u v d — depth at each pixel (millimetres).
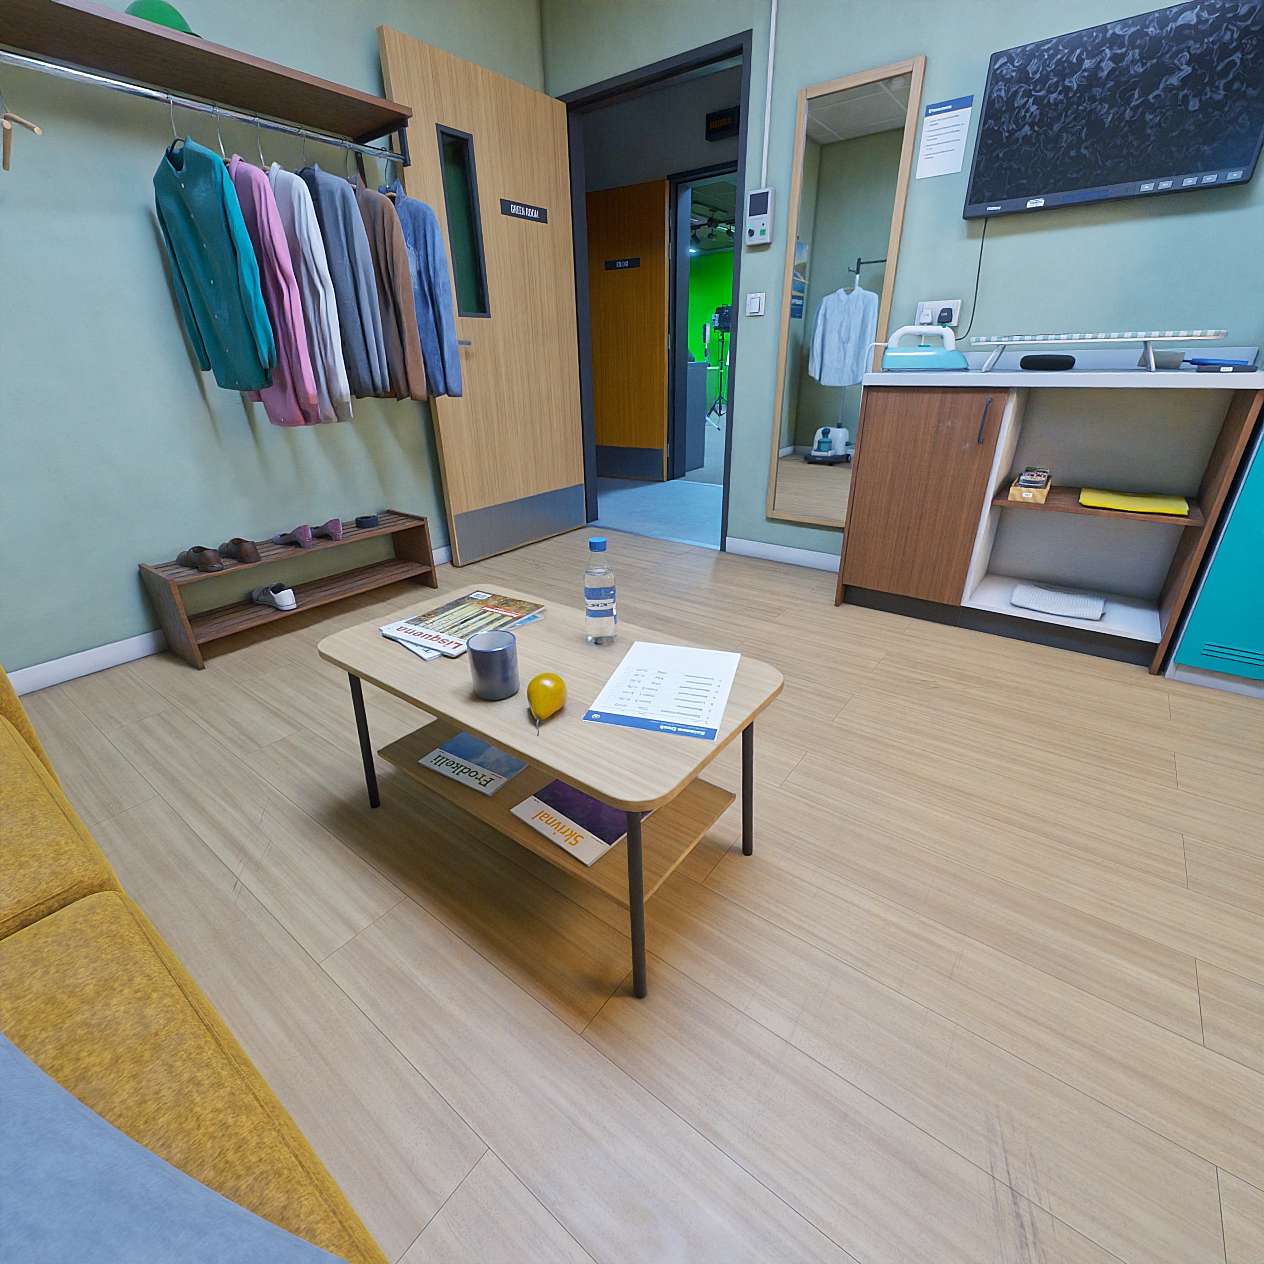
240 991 999
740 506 3054
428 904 1152
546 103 2783
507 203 2741
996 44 1941
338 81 2230
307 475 2473
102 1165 366
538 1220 726
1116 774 1464
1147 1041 900
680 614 2424
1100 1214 721
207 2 1895
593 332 4786
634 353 4685
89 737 1696
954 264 2198
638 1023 939
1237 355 1842
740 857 1245
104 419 1934
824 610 2433
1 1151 363
